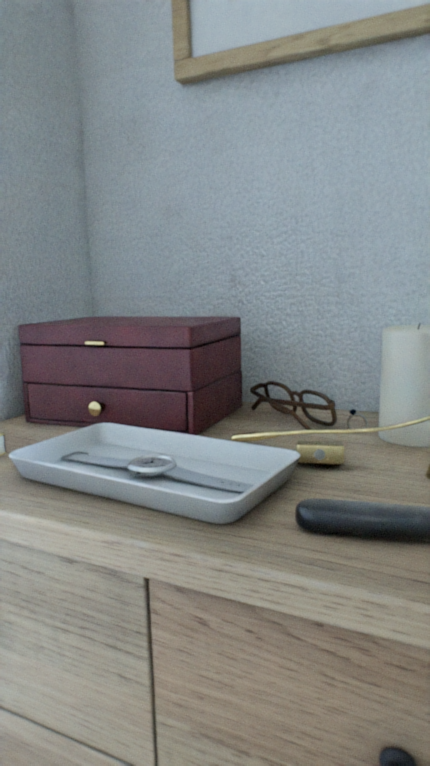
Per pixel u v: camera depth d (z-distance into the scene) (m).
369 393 0.676
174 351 0.556
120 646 0.378
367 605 0.279
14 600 0.419
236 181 0.704
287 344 0.712
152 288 0.788
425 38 0.584
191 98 0.712
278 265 0.699
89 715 0.404
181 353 0.554
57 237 0.763
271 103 0.667
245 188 0.700
